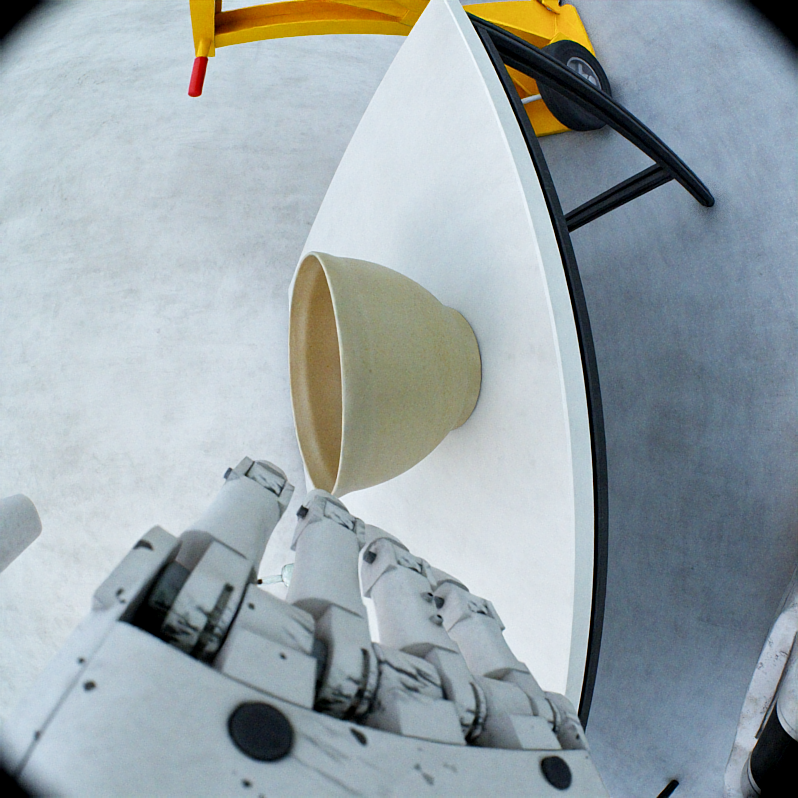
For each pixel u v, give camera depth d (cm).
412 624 5.8
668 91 47.7
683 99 45.3
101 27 68.5
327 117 115.5
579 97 30.2
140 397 86.4
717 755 37.1
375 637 53.0
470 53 18.6
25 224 67.9
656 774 51.3
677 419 66.7
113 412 82.6
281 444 102.6
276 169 106.4
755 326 47.0
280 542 99.8
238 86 100.4
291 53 110.0
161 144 88.8
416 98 26.2
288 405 104.3
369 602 53.4
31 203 68.2
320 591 5.1
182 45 88.7
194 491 91.0
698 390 61.2
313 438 29.3
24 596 61.6
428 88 24.2
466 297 24.3
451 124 22.5
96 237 80.6
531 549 20.2
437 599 8.2
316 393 31.0
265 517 6.2
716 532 56.3
